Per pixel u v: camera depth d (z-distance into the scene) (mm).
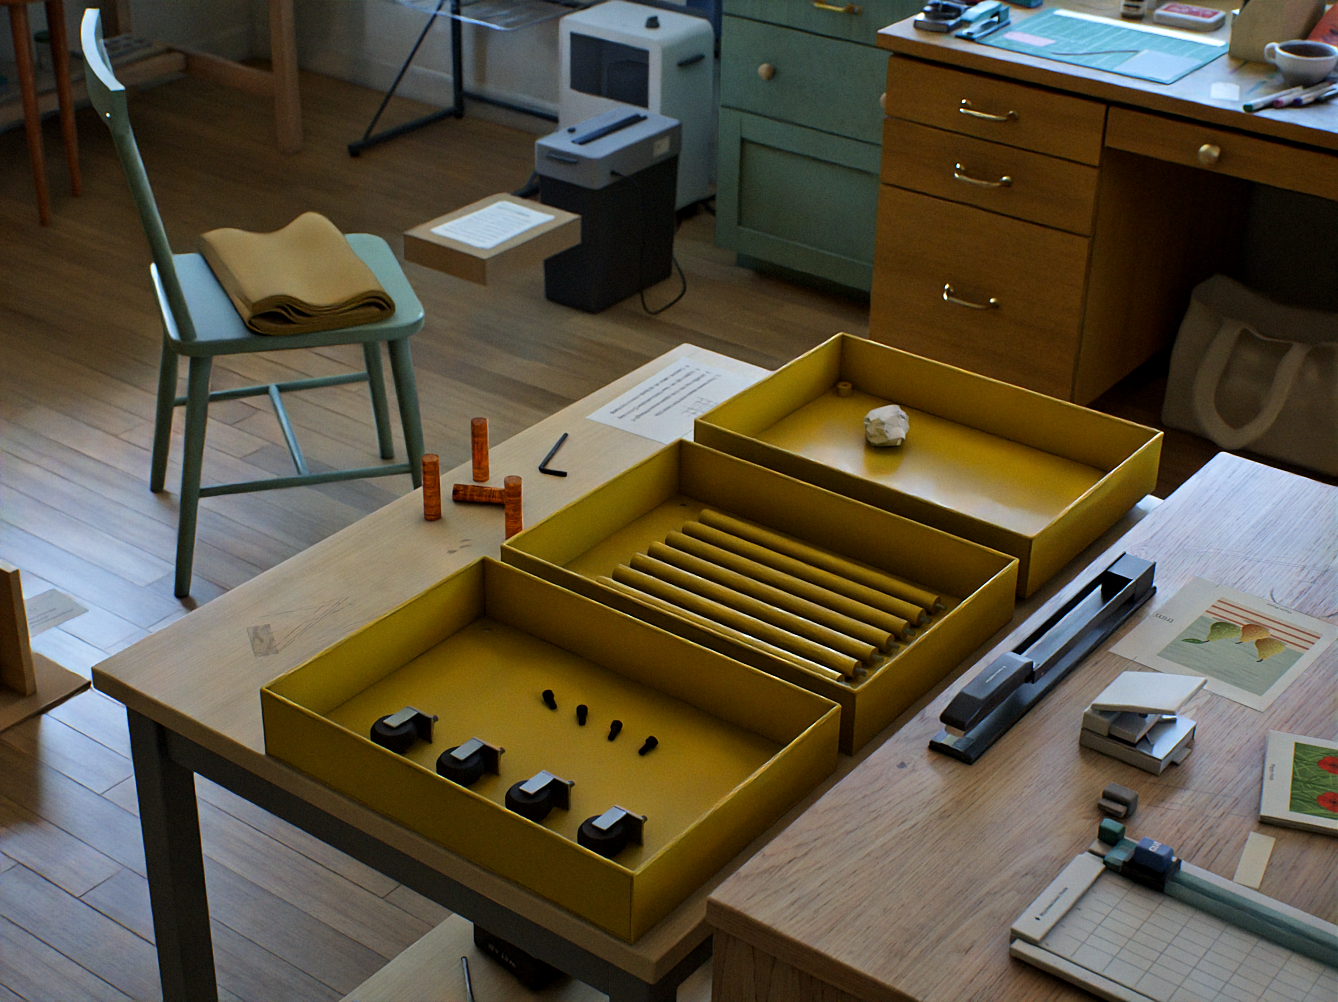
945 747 1782
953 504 2304
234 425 4050
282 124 5355
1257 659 1923
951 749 1779
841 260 4531
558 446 2432
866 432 2409
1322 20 3728
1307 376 3923
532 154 5417
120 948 2741
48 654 3342
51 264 4726
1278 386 3864
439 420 4085
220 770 2007
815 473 2245
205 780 3060
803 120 4452
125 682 1999
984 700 1777
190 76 5926
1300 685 1887
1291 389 3929
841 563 2177
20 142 5424
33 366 4263
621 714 1963
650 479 2283
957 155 3831
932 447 2422
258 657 2041
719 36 4968
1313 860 1669
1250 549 2099
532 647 2060
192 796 2106
